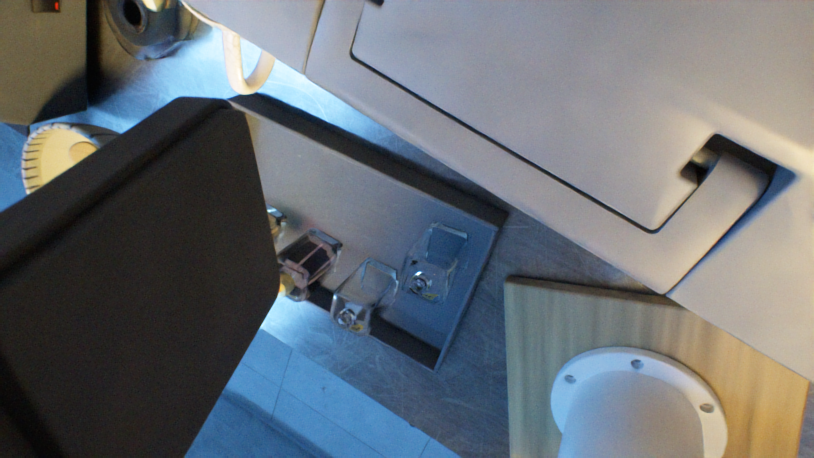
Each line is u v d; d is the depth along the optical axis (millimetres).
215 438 2091
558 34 143
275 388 2172
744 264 152
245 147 67
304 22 179
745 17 126
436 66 165
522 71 153
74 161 451
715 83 133
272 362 2113
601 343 426
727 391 399
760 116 132
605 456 348
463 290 474
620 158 153
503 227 437
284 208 525
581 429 383
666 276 164
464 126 172
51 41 506
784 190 138
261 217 72
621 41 138
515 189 173
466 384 523
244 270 69
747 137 135
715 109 135
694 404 403
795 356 159
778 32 124
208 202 59
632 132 148
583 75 146
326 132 463
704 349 393
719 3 126
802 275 147
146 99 548
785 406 386
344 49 178
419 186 427
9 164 694
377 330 517
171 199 53
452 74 164
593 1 137
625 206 159
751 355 381
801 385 376
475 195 436
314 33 182
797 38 124
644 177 152
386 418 1964
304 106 471
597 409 390
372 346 557
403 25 163
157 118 59
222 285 64
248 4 187
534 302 436
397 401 574
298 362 2047
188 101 63
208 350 62
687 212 154
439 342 511
